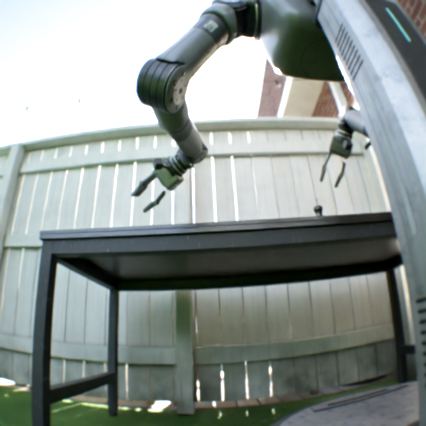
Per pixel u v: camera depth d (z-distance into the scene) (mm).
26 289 1751
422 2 1100
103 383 1171
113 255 883
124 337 1622
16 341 1579
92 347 1566
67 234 875
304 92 2929
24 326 1656
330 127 2085
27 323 1663
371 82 316
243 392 1475
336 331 1561
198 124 2071
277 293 1675
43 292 818
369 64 314
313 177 1948
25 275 1788
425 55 291
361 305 1604
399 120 271
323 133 2087
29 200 2007
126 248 857
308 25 513
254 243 838
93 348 1564
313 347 1504
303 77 645
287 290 1724
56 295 1729
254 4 622
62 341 1618
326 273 1459
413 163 253
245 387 1485
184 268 1264
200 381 1511
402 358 1240
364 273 1439
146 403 1573
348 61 366
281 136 2090
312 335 1567
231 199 1917
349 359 1490
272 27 576
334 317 1593
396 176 286
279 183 1945
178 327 1511
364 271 1443
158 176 856
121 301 1704
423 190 240
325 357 1510
